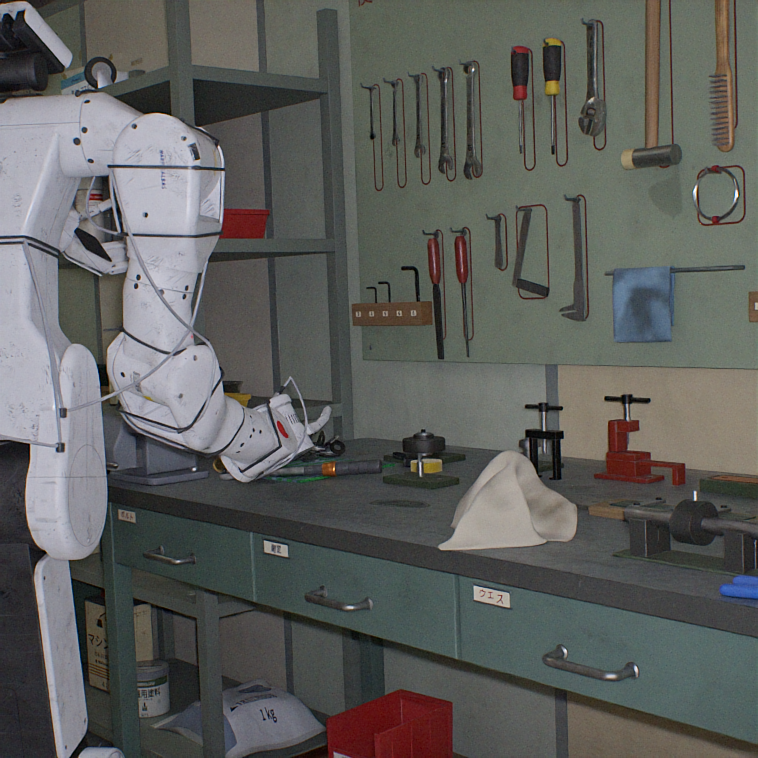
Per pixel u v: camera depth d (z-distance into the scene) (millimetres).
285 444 1777
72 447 1449
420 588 1646
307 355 2944
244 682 2944
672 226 2106
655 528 1449
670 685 1347
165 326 1495
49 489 1418
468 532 1567
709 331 2066
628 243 2179
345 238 2791
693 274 2082
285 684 3116
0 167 1472
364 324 2689
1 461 1457
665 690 1353
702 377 2110
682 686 1335
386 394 2737
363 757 2409
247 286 3110
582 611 1435
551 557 1476
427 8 2515
